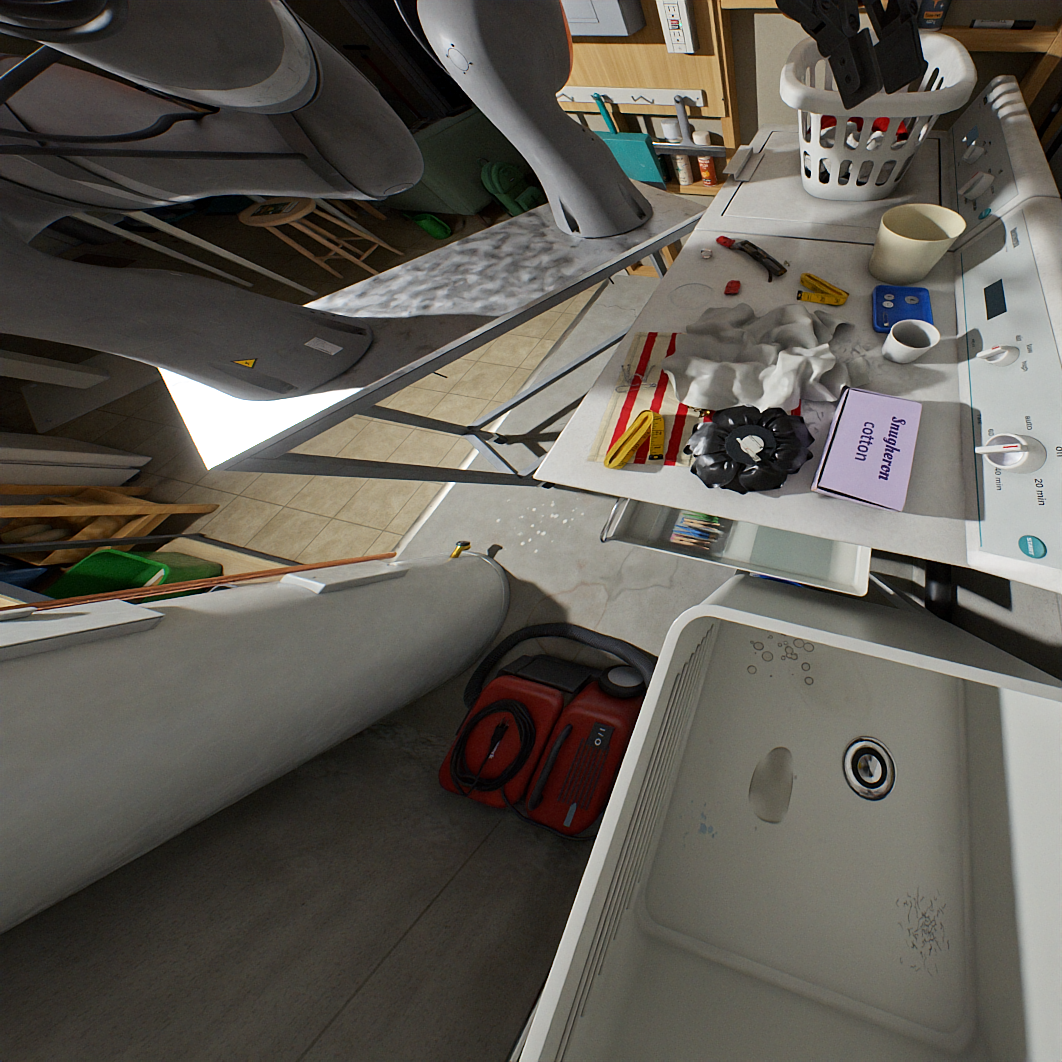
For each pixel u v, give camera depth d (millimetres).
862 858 464
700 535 636
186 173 340
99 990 442
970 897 441
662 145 1100
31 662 428
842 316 563
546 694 819
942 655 392
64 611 495
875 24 246
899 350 466
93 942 478
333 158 364
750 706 552
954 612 819
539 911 600
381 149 378
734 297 597
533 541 1172
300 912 544
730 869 462
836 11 208
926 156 858
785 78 567
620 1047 348
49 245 2229
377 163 383
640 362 521
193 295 455
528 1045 247
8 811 368
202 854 590
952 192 752
